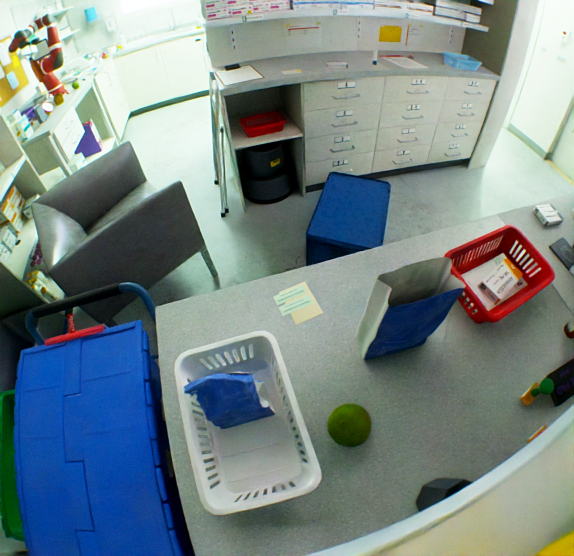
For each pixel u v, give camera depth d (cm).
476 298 50.4
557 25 153.6
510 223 71.5
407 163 214.5
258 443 45.0
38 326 124.1
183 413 41.6
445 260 41.5
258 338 49.5
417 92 165.2
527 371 47.5
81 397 50.9
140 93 316.6
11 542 53.4
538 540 7.8
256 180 199.2
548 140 235.5
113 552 32.6
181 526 45.4
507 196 212.8
